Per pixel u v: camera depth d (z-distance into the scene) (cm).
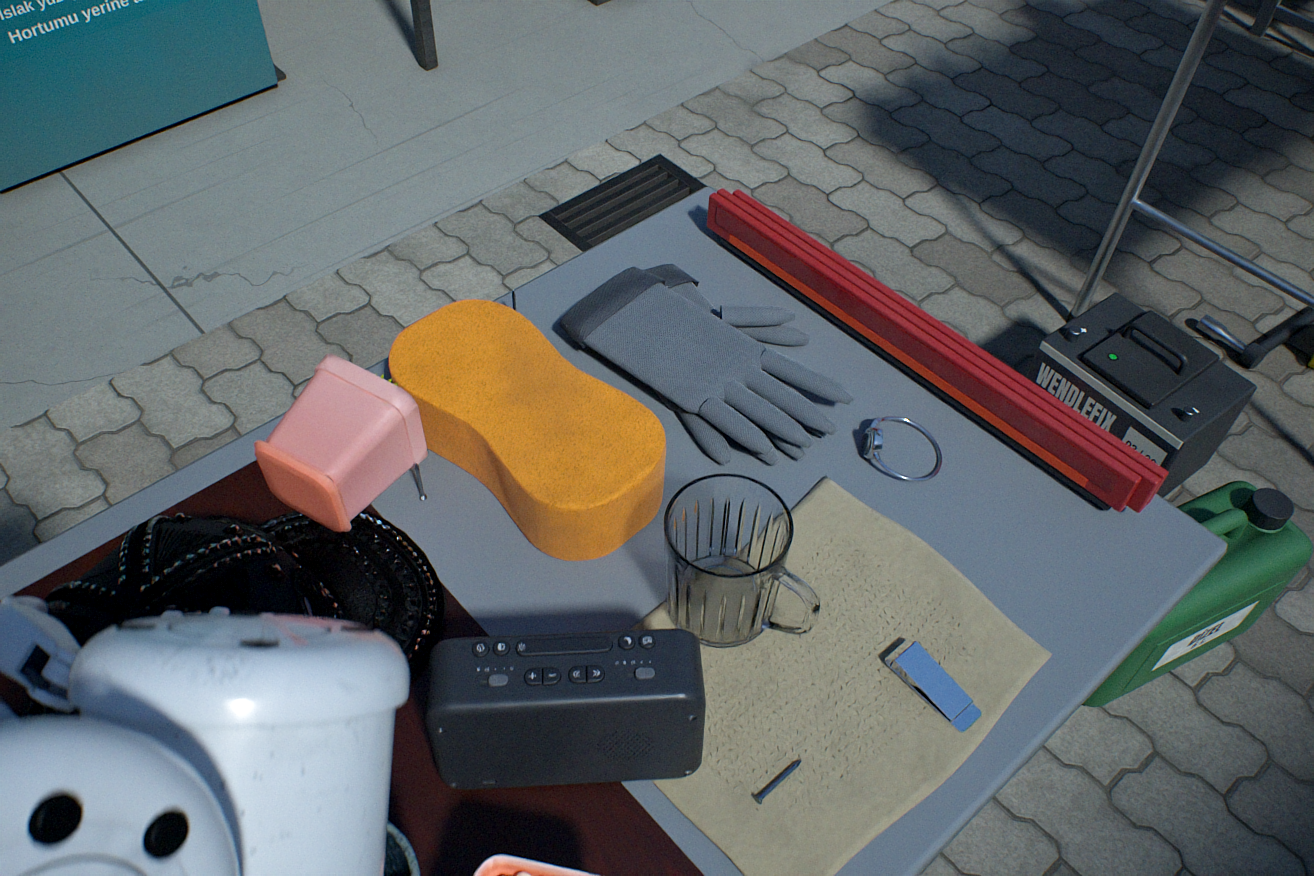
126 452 160.8
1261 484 163.7
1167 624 124.8
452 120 217.0
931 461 83.6
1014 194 207.3
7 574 74.5
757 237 93.9
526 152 211.0
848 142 216.4
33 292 181.8
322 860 24.6
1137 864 126.6
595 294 89.7
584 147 212.6
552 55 233.4
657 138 215.3
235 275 186.0
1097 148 217.8
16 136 192.2
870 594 75.4
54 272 185.1
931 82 231.3
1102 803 131.2
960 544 78.7
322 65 228.1
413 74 227.1
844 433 85.1
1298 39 247.5
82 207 196.2
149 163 205.1
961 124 221.7
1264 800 132.1
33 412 165.1
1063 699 71.0
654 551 77.4
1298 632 147.3
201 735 23.4
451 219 197.3
